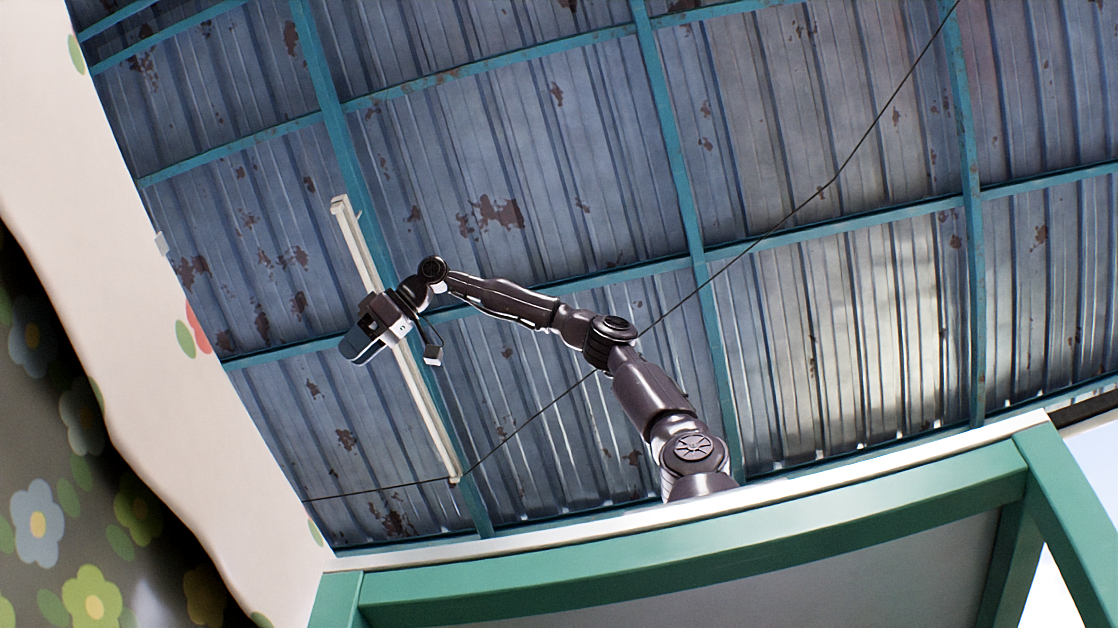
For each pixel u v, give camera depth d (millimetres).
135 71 2710
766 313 2969
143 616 469
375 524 3499
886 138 2661
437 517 3489
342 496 3248
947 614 576
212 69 2681
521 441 3260
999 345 2966
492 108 2737
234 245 2991
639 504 3348
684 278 2930
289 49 2646
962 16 2438
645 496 3353
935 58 2516
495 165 2794
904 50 2542
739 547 475
